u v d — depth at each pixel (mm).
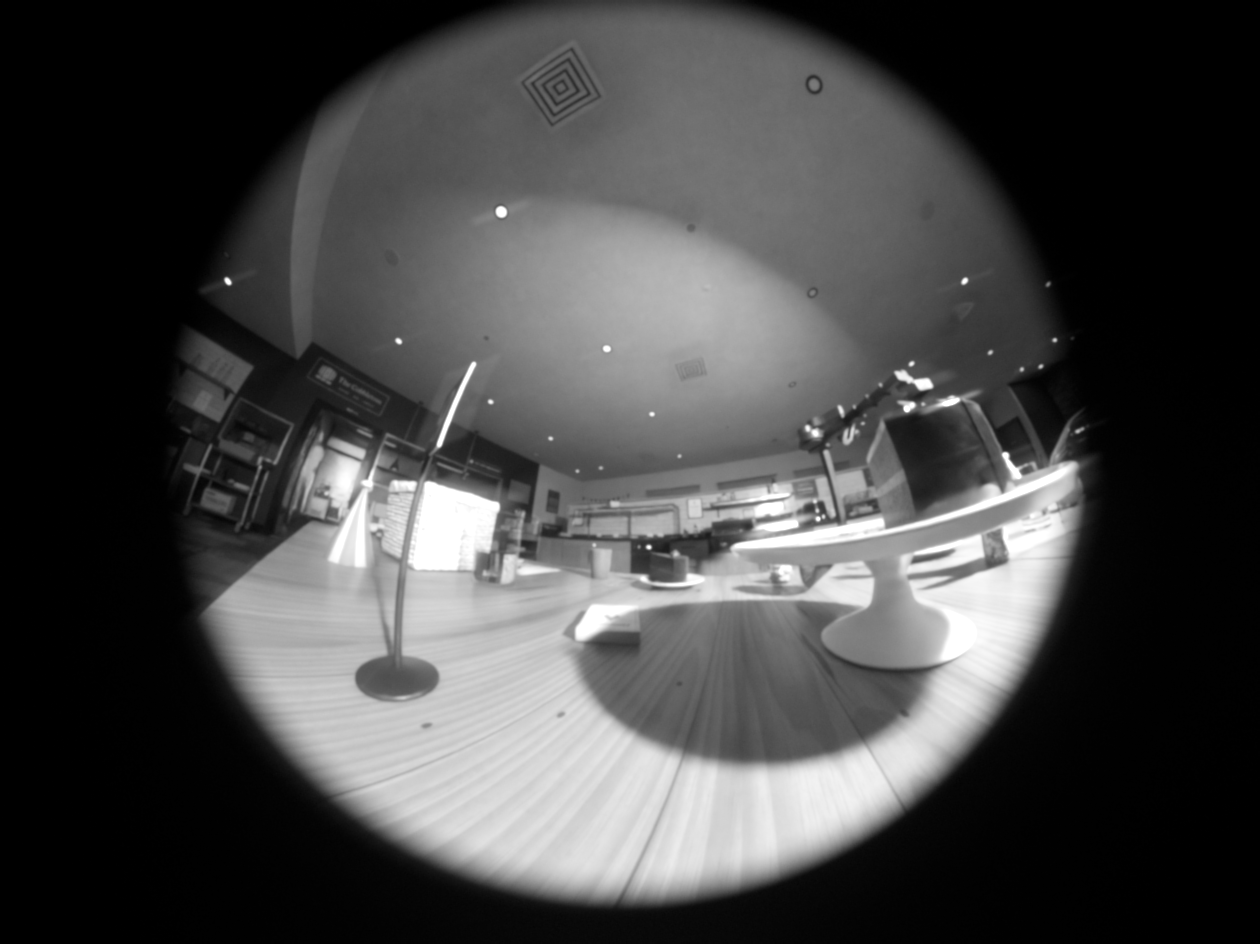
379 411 2695
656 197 1099
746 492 3075
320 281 949
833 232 1016
